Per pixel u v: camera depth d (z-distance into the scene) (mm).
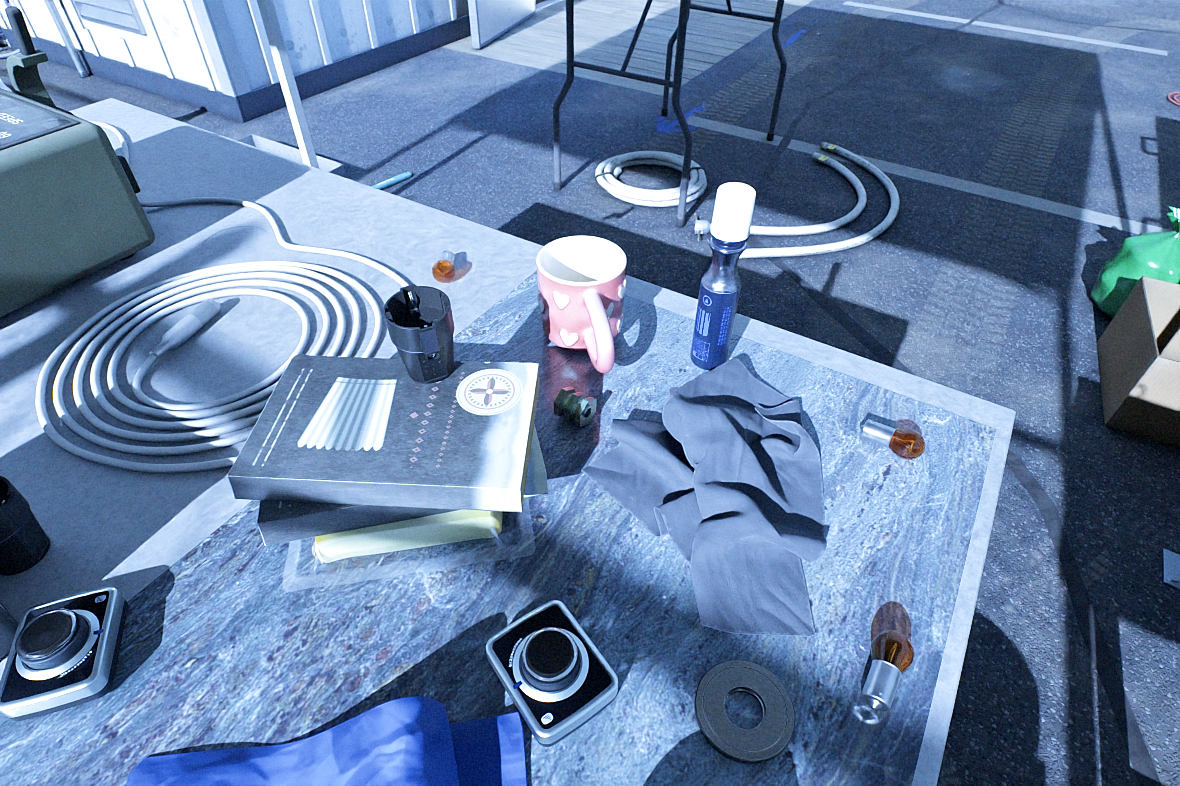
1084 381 1702
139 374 551
